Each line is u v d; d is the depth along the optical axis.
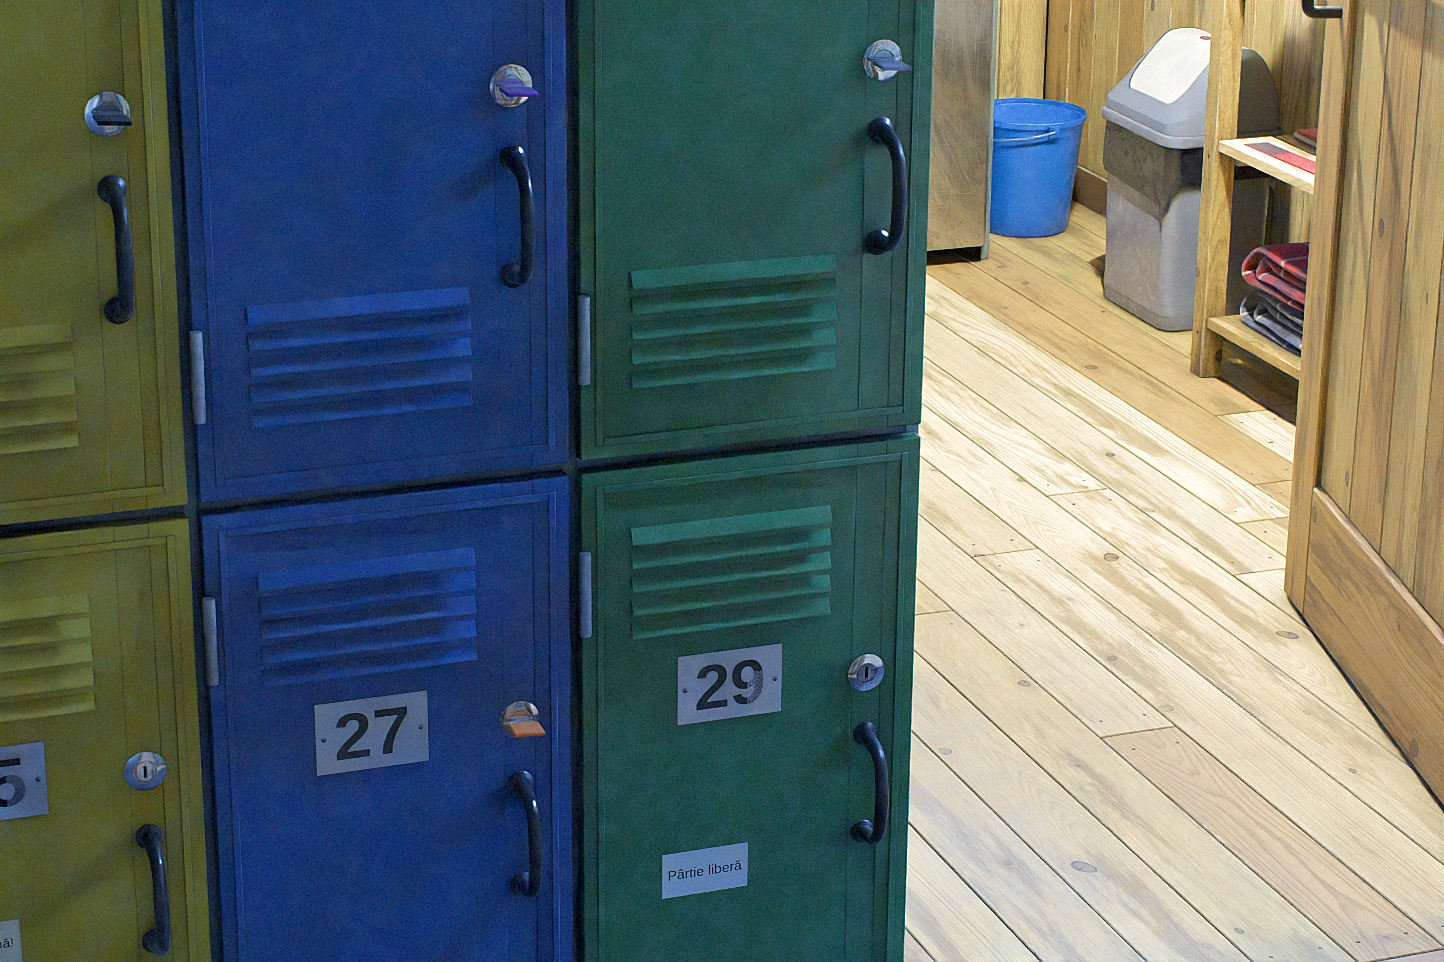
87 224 2.247
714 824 2.590
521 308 2.384
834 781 2.617
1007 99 6.993
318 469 2.367
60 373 2.275
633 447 2.454
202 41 2.232
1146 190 6.174
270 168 2.280
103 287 2.266
